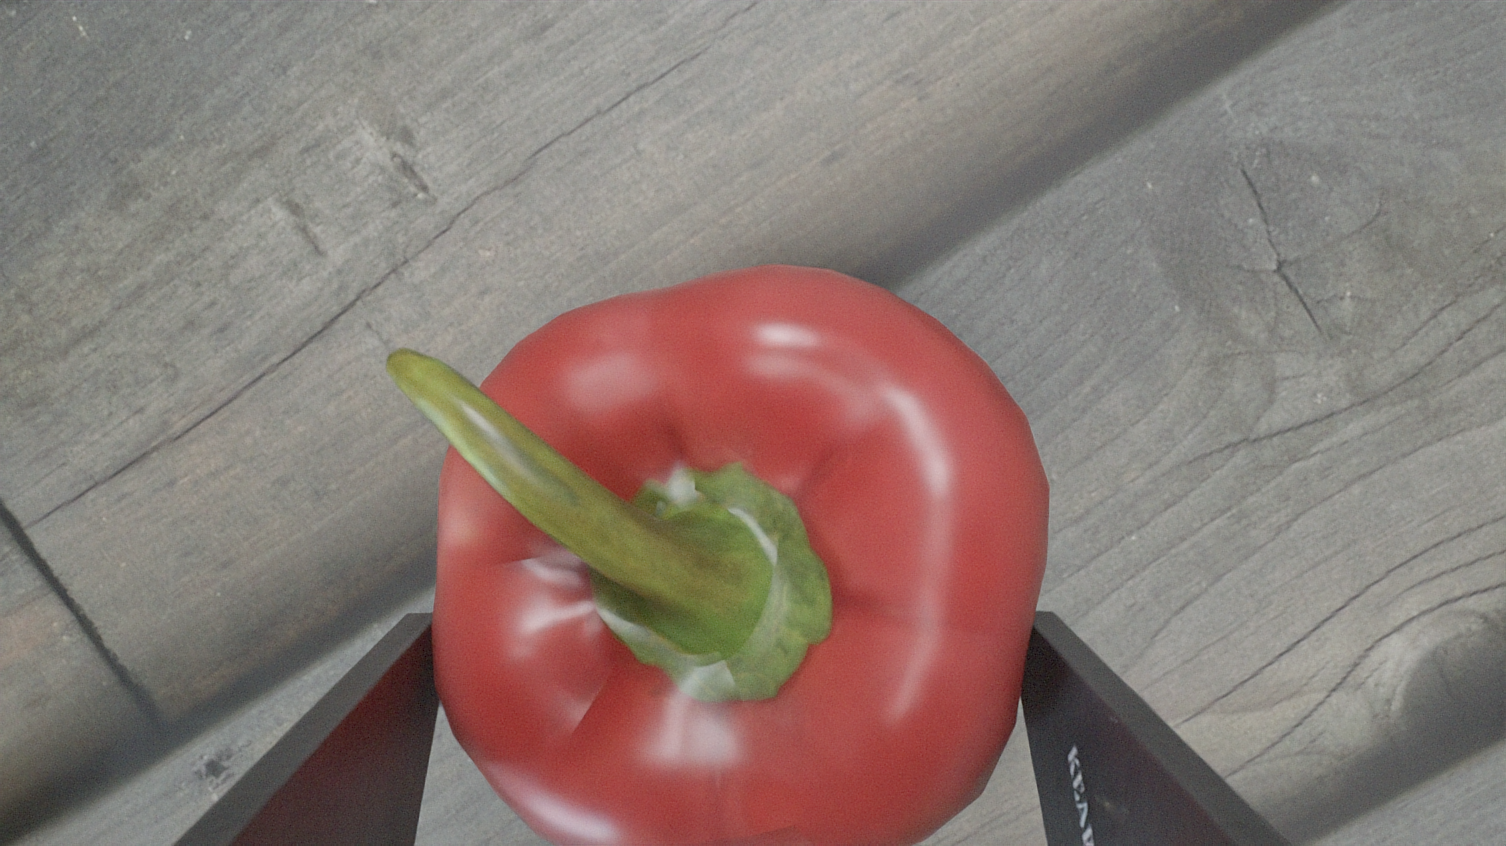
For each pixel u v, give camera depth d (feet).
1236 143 0.607
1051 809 0.467
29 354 0.667
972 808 0.671
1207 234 0.615
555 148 0.630
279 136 0.639
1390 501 0.630
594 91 0.624
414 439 0.660
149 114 0.642
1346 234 0.610
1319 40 0.597
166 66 0.637
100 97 0.642
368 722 0.412
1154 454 0.634
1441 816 0.654
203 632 0.686
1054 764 0.462
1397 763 0.651
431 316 0.649
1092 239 0.619
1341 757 0.652
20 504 0.681
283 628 0.682
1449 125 0.599
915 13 0.608
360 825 0.403
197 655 0.688
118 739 0.700
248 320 0.656
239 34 0.632
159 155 0.645
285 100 0.636
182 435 0.669
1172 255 0.618
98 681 0.695
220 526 0.675
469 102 0.630
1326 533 0.634
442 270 0.644
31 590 0.689
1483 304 0.611
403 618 0.505
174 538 0.678
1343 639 0.642
